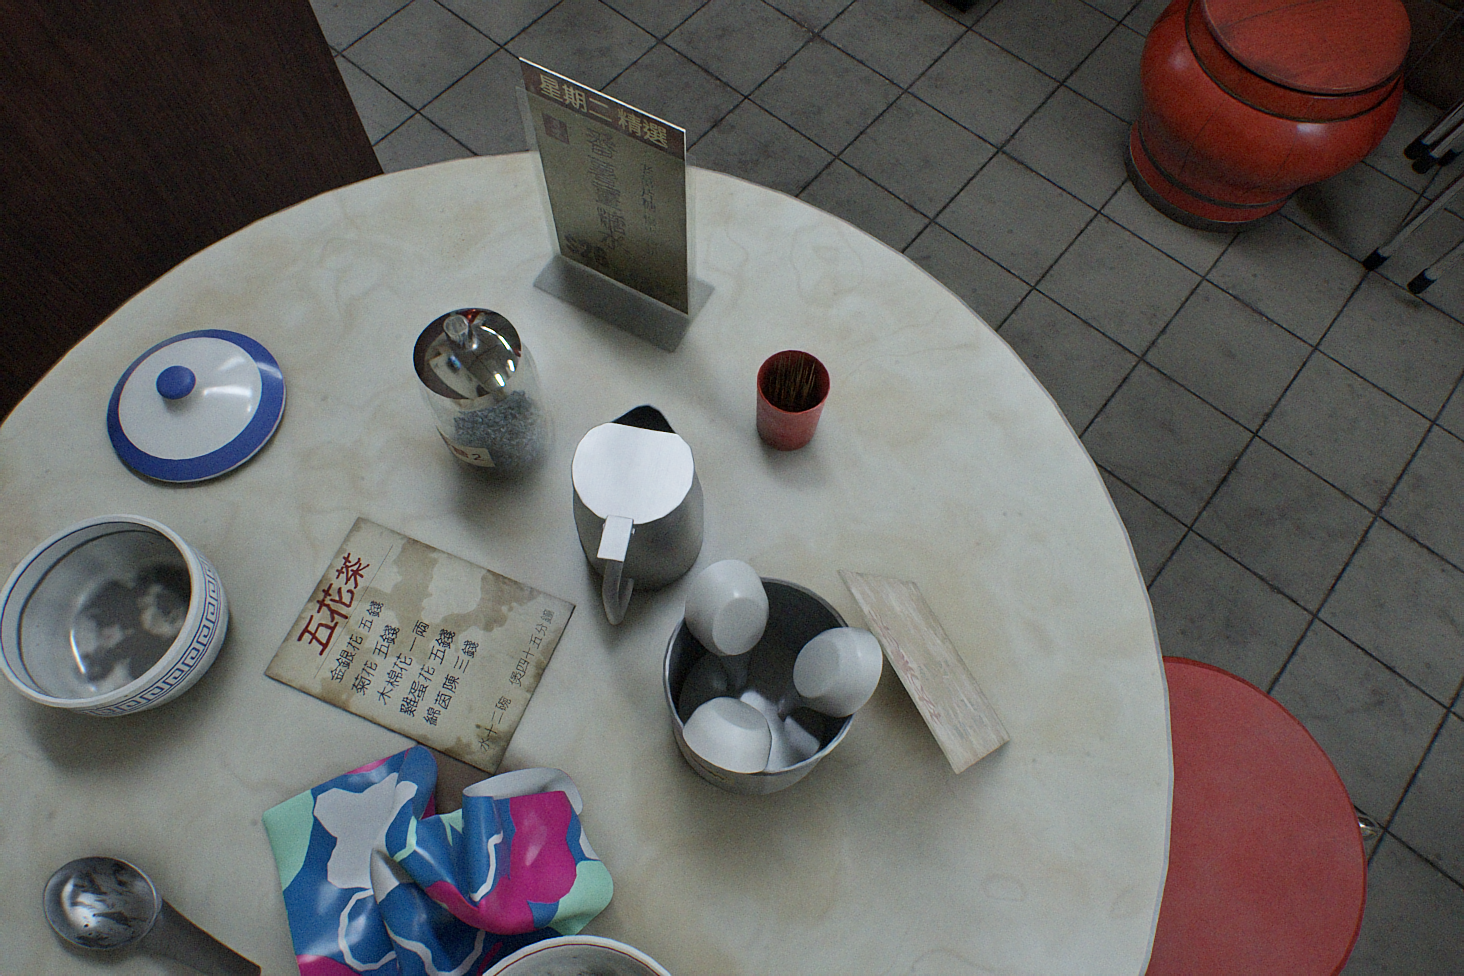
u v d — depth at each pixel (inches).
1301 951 30.69
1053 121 67.09
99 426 24.22
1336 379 59.61
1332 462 57.36
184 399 23.44
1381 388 59.46
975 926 20.32
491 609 22.59
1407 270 63.01
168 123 43.59
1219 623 53.27
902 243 62.66
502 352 20.25
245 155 47.87
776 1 70.80
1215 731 33.35
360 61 67.36
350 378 24.96
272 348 25.23
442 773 21.19
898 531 23.75
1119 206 64.36
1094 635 22.86
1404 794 49.97
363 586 22.71
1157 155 61.76
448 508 23.64
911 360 25.66
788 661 22.25
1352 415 58.65
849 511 23.92
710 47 68.84
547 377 25.14
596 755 21.46
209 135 45.60
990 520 23.93
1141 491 56.25
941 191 64.41
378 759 21.29
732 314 26.05
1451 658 52.88
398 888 18.46
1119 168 65.63
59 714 21.46
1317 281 62.45
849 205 63.73
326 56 48.02
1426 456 57.70
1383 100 54.59
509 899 18.20
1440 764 50.62
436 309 25.84
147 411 23.54
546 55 68.09
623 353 25.48
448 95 66.39
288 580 22.81
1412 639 53.24
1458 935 47.41
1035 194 64.54
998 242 62.91
